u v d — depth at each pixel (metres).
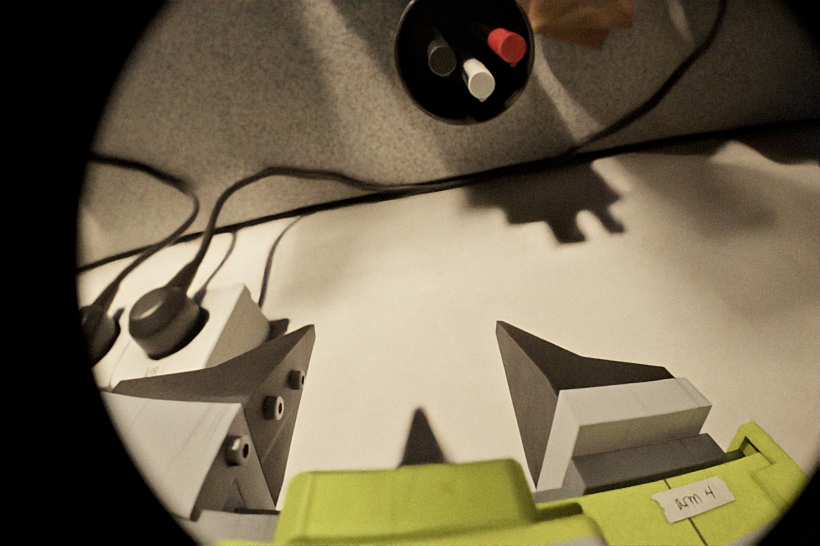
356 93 0.284
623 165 0.333
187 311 0.172
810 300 0.181
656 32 0.282
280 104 0.279
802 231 0.226
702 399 0.082
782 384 0.148
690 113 0.332
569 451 0.077
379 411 0.172
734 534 0.058
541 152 0.338
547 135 0.329
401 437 0.160
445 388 0.177
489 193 0.327
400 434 0.161
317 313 0.234
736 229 0.239
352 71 0.273
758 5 0.270
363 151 0.314
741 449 0.086
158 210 0.315
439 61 0.159
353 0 0.242
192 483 0.050
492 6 0.248
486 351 0.191
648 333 0.185
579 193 0.305
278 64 0.260
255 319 0.211
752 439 0.081
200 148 0.288
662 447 0.079
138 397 0.067
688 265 0.219
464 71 0.185
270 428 0.084
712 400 0.150
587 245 0.249
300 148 0.304
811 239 0.218
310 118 0.290
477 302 0.221
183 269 0.194
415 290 0.238
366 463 0.152
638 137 0.341
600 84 0.305
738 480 0.071
